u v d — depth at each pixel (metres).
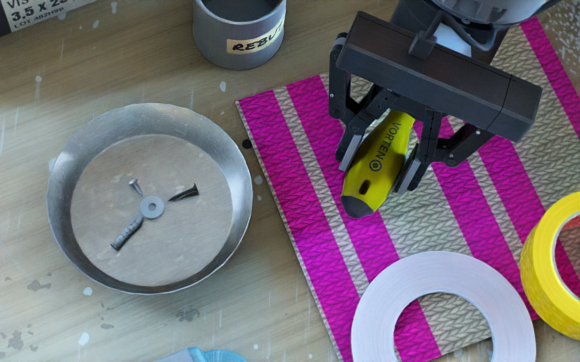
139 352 0.778
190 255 0.795
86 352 0.776
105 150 0.823
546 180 0.849
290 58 0.880
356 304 0.799
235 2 0.894
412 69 0.647
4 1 0.829
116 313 0.788
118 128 0.818
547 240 0.790
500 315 0.797
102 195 0.808
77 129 0.843
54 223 0.773
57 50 0.869
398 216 0.828
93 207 0.804
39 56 0.865
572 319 0.769
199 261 0.794
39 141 0.837
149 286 0.784
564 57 0.898
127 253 0.792
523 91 0.658
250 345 0.786
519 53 0.892
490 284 0.804
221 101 0.861
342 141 0.805
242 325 0.792
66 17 0.881
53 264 0.799
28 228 0.809
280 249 0.816
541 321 0.808
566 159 0.857
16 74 0.858
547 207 0.840
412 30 0.709
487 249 0.823
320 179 0.836
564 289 0.776
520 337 0.793
